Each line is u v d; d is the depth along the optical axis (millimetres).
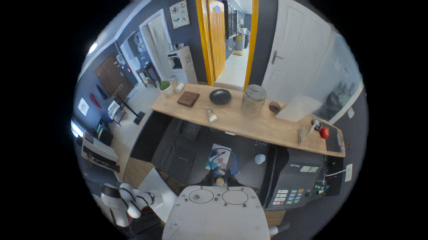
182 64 1335
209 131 656
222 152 563
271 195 303
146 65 1713
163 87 452
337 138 278
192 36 1117
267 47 980
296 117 344
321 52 420
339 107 654
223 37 1632
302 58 719
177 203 62
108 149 962
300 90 1157
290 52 752
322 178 261
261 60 1217
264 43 943
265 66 1281
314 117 398
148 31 994
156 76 2151
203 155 568
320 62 554
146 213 418
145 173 1088
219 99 482
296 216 381
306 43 495
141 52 1426
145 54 1516
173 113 457
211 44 1376
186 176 475
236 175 492
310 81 915
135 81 2627
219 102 471
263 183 432
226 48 2453
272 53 895
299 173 305
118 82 1777
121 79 1873
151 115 498
